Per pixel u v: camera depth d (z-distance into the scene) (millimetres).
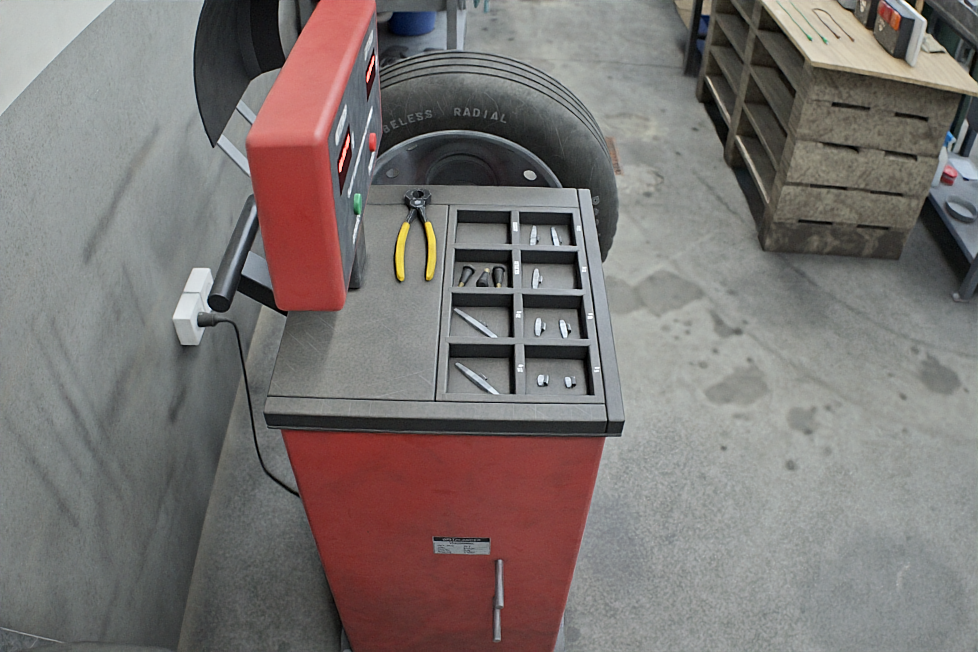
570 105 1323
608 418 952
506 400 968
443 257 1161
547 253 1184
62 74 1037
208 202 1815
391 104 1260
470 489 1072
